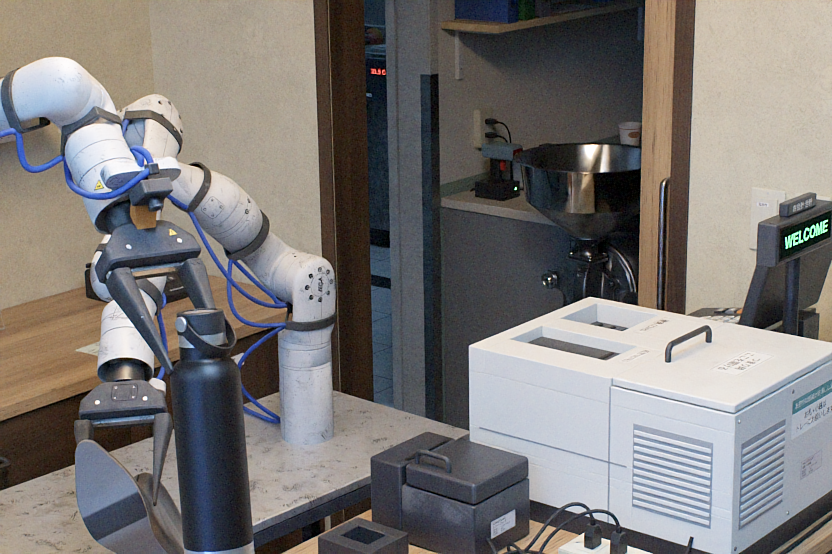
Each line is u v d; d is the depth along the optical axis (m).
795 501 2.495
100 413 2.190
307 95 3.855
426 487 2.450
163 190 1.776
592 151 4.633
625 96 5.912
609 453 2.451
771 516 2.439
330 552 2.420
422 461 2.477
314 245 3.950
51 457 3.403
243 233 2.701
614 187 4.297
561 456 2.511
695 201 3.256
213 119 4.075
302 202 3.944
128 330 2.249
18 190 3.913
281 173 3.967
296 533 4.042
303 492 2.679
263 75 3.932
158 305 2.326
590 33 5.674
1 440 3.297
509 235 5.044
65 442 3.425
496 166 5.125
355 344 4.017
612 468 2.455
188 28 4.059
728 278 3.247
